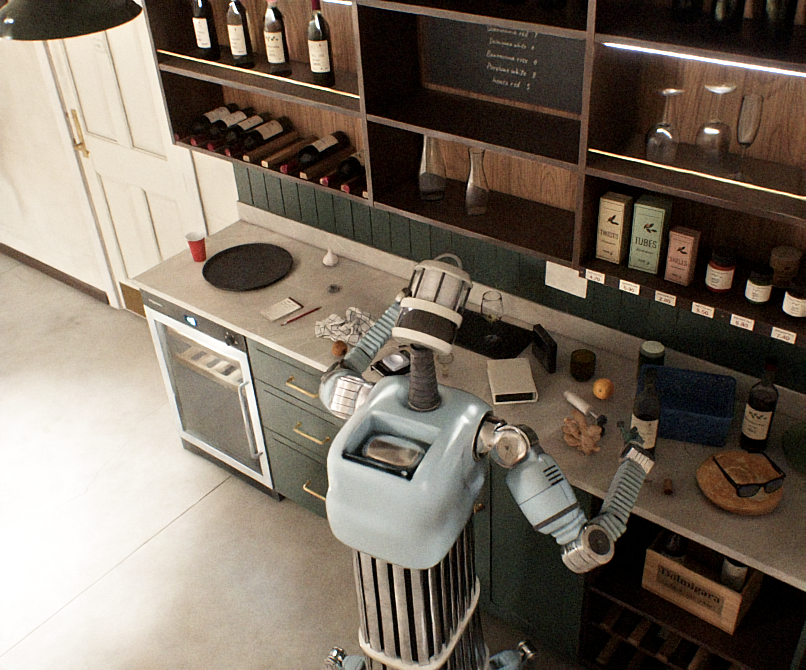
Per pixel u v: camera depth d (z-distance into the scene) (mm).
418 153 3022
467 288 2019
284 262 3548
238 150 3226
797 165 2271
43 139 4663
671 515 2348
